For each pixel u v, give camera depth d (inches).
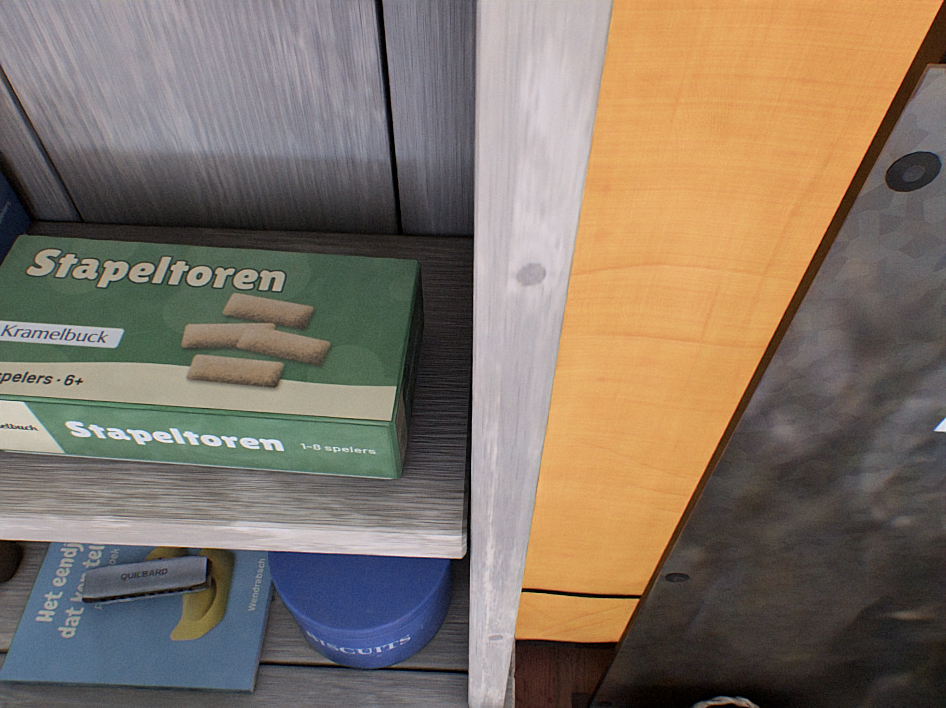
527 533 14.02
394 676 25.18
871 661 41.95
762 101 20.88
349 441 13.47
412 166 17.23
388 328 14.11
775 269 25.48
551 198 7.66
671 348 29.39
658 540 42.51
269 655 25.57
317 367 13.59
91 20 14.76
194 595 26.18
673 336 28.83
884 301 19.18
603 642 56.76
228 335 13.98
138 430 13.71
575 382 31.54
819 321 19.88
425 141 16.67
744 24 19.21
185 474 14.87
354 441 13.46
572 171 7.39
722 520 29.18
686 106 21.09
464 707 24.65
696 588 34.70
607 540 42.79
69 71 15.66
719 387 30.85
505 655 19.84
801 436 24.27
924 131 15.24
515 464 11.94
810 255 24.90
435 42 14.83
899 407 22.80
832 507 27.98
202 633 25.45
